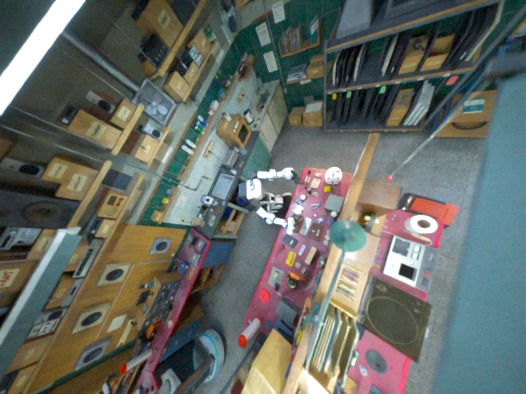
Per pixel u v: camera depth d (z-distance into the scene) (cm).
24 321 81.3
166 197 204.8
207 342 232.9
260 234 276.0
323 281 81.3
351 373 109.7
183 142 202.3
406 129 206.4
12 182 106.5
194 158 223.0
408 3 117.3
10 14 30.3
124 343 214.0
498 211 22.0
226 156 238.0
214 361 217.0
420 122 200.4
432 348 141.5
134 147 153.3
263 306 155.6
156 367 214.4
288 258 158.4
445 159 180.5
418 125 200.4
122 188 158.5
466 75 134.1
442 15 110.0
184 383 178.6
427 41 151.8
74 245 88.4
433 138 192.9
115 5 121.7
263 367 86.1
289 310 134.6
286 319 133.5
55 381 161.1
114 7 121.5
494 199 22.8
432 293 152.2
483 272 21.1
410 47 146.3
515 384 16.1
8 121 99.0
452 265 151.5
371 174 215.6
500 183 22.9
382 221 108.0
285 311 135.9
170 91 160.3
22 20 31.0
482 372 18.2
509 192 21.7
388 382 99.9
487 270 20.8
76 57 113.5
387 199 87.2
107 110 123.1
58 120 99.7
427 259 103.3
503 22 130.4
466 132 176.1
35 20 31.8
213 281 280.8
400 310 100.4
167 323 215.0
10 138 101.2
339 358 77.2
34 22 31.7
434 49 145.6
